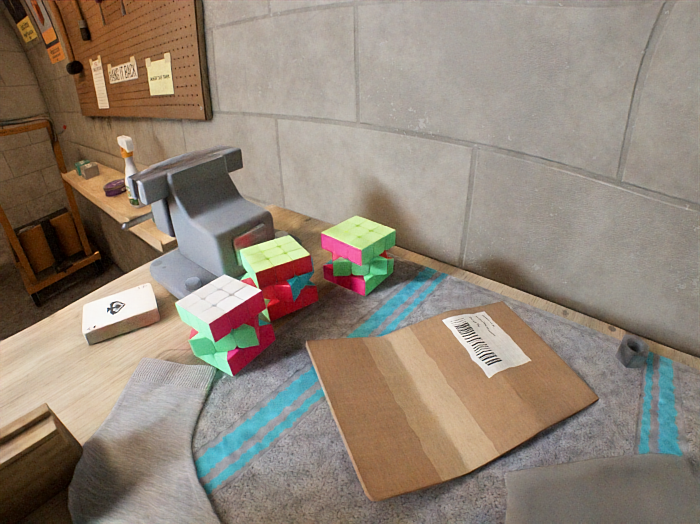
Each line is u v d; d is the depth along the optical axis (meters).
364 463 0.214
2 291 1.943
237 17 0.654
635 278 0.414
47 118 1.473
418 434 0.243
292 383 0.297
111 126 1.338
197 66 0.767
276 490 0.216
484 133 0.478
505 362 0.293
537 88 0.403
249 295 0.304
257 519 0.197
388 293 0.400
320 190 0.725
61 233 1.837
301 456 0.240
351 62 0.554
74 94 1.572
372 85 0.552
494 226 0.530
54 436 0.188
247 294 0.306
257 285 0.346
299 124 0.683
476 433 0.242
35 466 0.183
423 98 0.510
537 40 0.372
